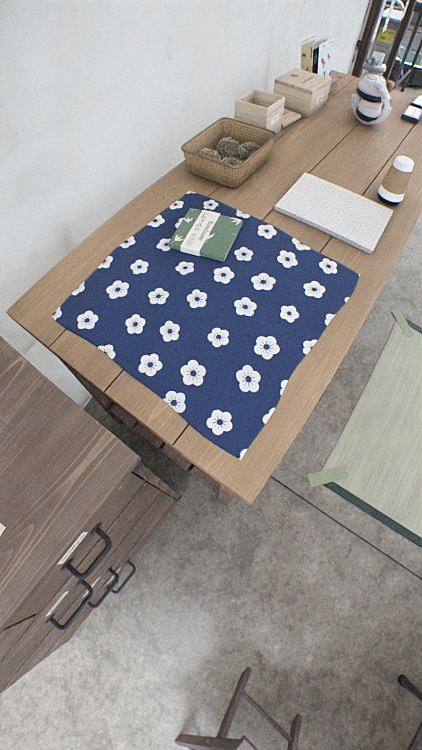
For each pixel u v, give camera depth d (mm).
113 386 567
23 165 641
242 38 857
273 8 860
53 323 627
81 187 774
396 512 1115
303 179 762
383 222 694
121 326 615
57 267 688
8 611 374
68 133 651
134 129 791
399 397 1297
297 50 1123
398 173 663
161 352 589
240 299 629
